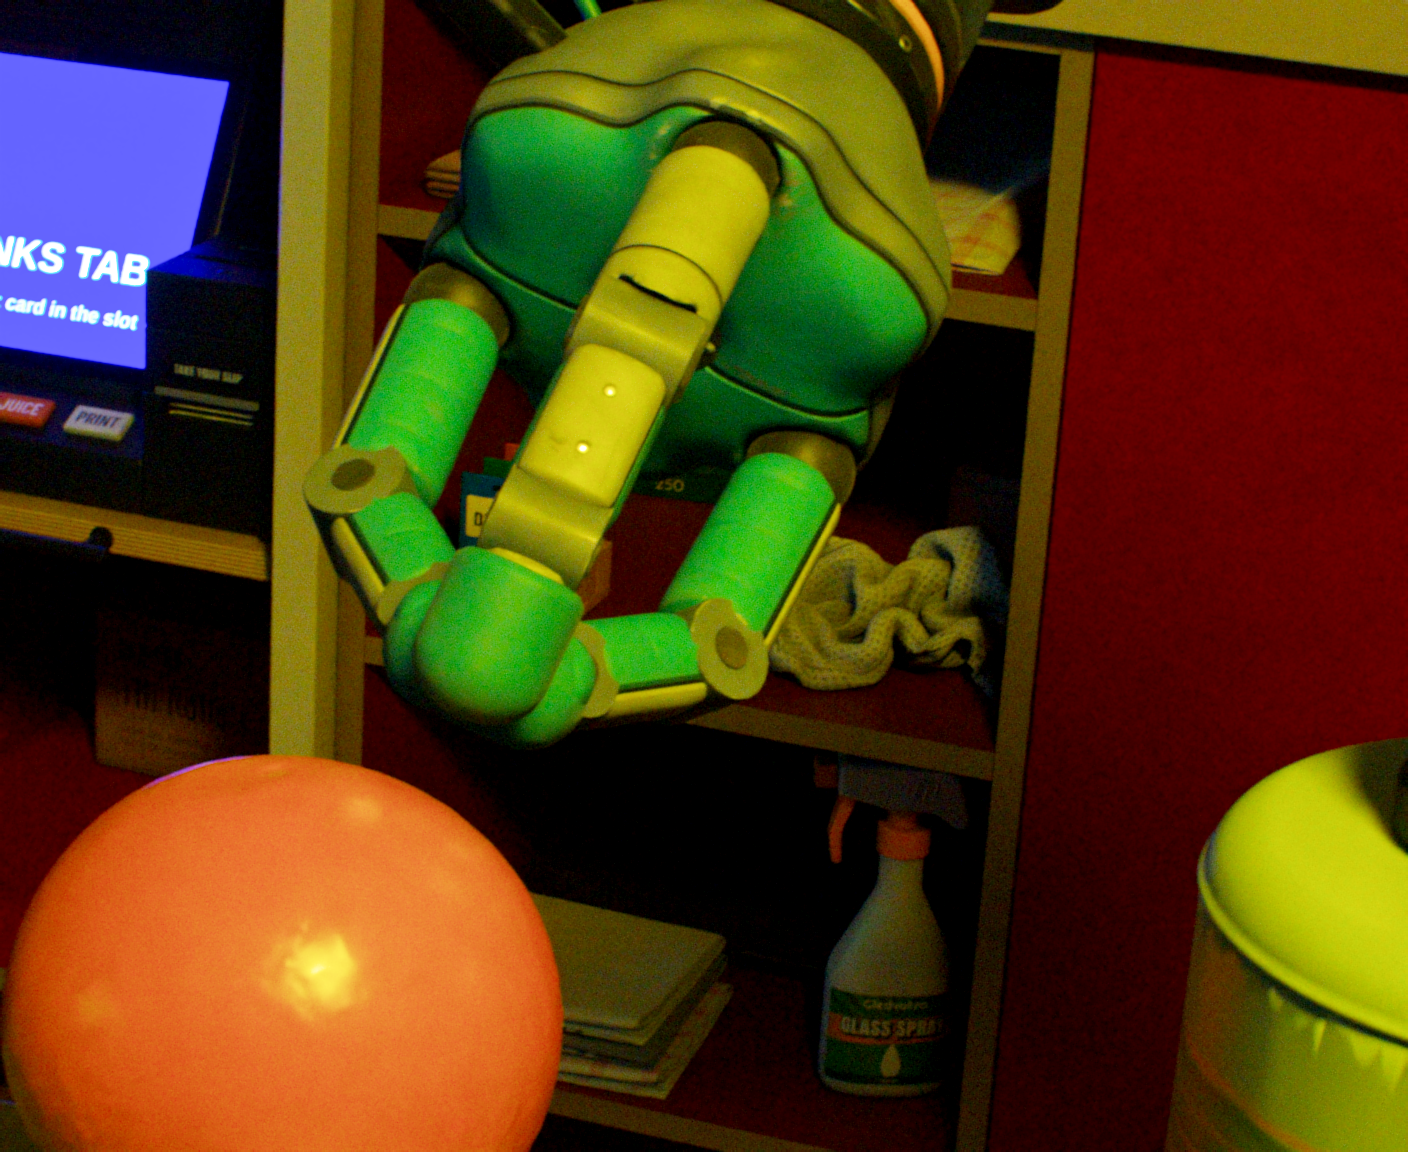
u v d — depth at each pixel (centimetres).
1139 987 199.6
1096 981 200.4
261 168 222.7
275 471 204.4
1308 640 189.6
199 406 212.3
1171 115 183.0
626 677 55.0
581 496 50.6
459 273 59.9
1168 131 183.3
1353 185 180.9
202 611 253.1
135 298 219.2
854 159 57.0
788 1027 224.7
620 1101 214.0
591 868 245.0
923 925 213.2
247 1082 44.9
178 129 220.3
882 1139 211.4
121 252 220.0
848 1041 214.8
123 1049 45.3
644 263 52.5
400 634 53.0
